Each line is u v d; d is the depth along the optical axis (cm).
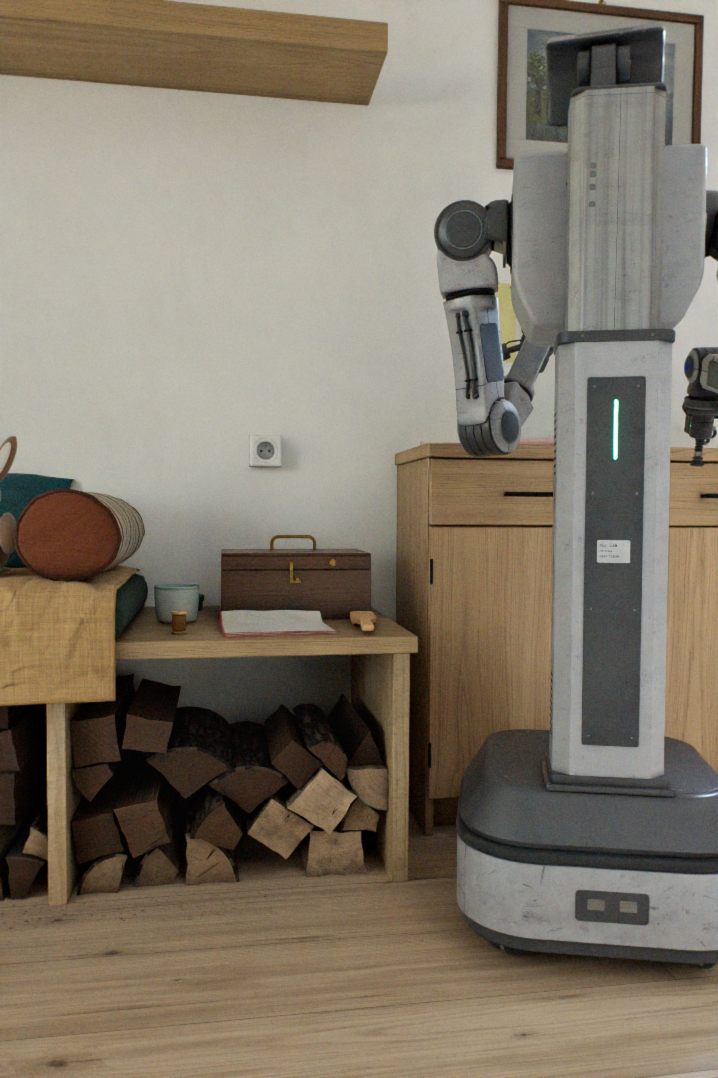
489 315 148.5
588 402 123.2
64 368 193.2
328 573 174.3
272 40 174.2
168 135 194.7
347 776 157.4
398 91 202.8
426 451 172.8
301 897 148.9
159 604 165.4
